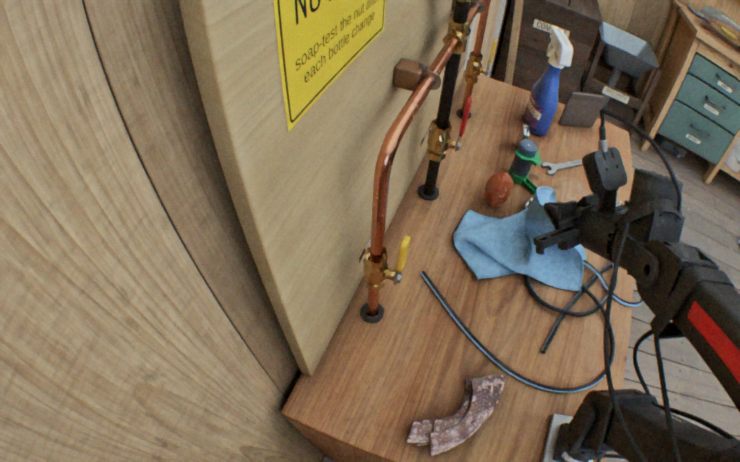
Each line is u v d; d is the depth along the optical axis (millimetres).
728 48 1301
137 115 152
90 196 140
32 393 119
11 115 87
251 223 248
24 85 88
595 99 782
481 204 698
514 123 836
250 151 209
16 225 103
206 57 153
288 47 202
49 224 121
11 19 70
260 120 207
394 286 600
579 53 1903
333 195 360
